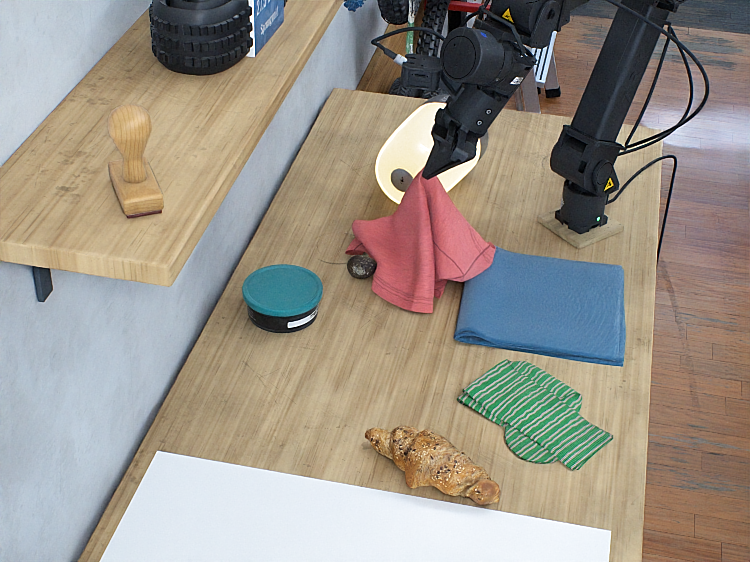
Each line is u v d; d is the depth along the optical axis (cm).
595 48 425.0
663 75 409.5
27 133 100.5
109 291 123.7
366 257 161.6
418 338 153.0
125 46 114.6
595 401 144.4
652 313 158.9
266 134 174.6
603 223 173.5
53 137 100.3
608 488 132.8
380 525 127.3
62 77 105.5
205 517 127.4
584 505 130.7
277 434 138.1
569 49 423.7
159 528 126.0
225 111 104.8
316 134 194.6
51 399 113.4
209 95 107.1
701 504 249.3
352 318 155.9
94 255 87.0
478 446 137.5
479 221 175.4
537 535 126.8
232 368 147.2
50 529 117.7
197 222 91.0
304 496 130.3
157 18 107.7
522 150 192.4
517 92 353.2
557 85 390.1
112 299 124.9
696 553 238.5
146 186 91.3
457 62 140.5
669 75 409.6
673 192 348.4
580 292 161.0
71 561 124.4
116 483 134.2
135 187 91.1
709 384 280.1
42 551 116.6
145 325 135.9
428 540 125.8
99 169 96.4
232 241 165.4
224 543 124.6
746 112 389.7
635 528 128.2
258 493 130.5
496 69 140.9
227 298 158.6
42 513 115.2
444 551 124.7
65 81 106.2
